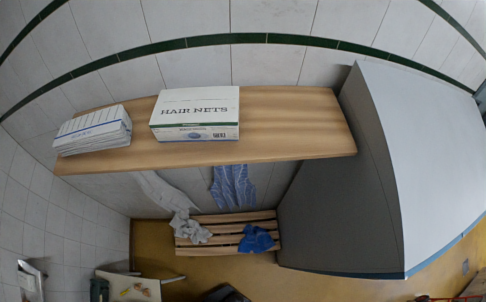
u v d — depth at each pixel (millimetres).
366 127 433
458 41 336
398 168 347
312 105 519
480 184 375
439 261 1808
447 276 1663
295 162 1048
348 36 416
